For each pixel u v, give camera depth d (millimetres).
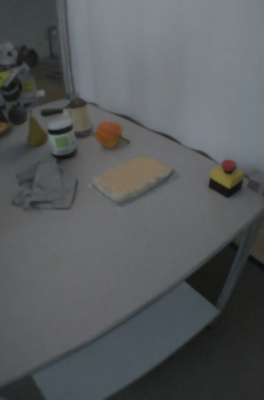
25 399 850
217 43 619
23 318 408
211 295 1343
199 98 770
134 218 620
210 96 737
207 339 1129
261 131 650
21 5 2701
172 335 960
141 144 918
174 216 619
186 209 637
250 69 578
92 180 752
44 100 3391
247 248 774
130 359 880
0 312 413
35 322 404
